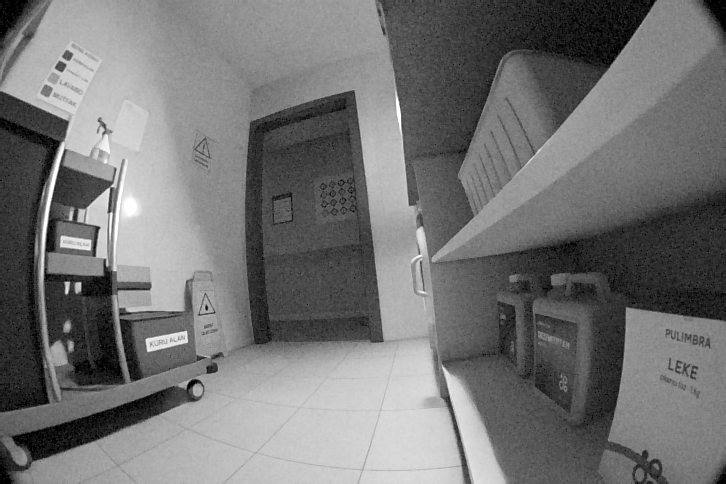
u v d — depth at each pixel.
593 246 0.600
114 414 0.469
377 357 1.338
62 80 0.330
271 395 0.883
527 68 0.218
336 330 2.282
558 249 0.719
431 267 0.805
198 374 0.778
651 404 0.099
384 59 1.897
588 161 0.061
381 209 1.774
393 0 0.256
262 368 1.238
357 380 1.024
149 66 0.886
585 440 0.214
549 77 0.212
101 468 0.202
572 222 0.201
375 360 1.287
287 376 1.114
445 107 0.562
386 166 1.795
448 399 0.733
